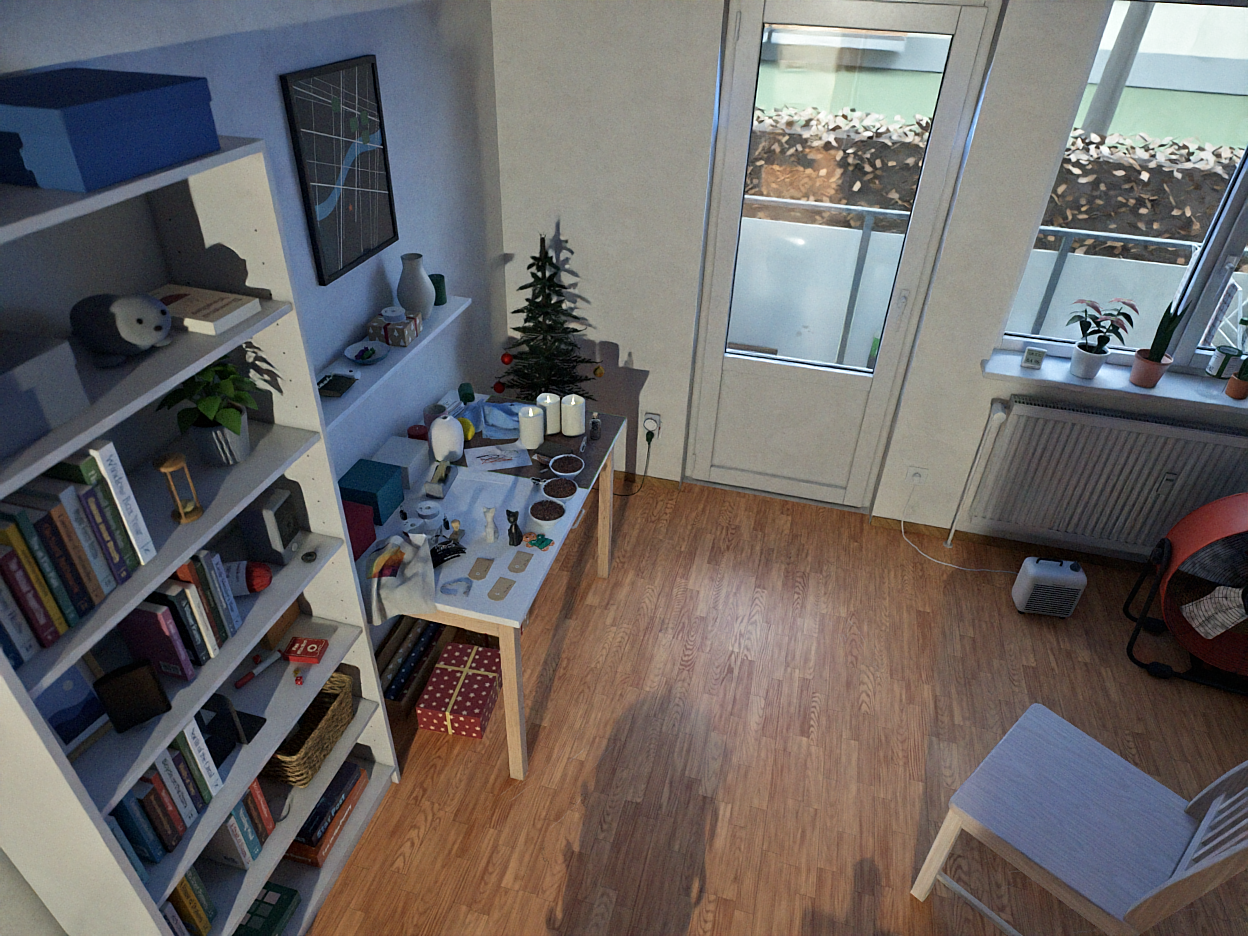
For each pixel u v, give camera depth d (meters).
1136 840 1.906
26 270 1.315
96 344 1.312
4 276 1.281
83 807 1.270
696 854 2.329
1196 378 3.035
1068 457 3.140
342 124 2.114
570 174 3.137
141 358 1.355
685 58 2.802
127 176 1.170
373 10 2.184
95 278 1.446
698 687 2.845
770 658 2.969
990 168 2.745
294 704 1.880
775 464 3.775
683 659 2.952
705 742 2.653
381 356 2.313
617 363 3.552
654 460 3.791
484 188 3.092
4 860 1.508
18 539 1.134
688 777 2.541
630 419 3.698
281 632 2.045
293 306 1.577
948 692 2.860
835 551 3.497
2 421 1.083
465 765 2.552
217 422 1.596
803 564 3.418
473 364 3.289
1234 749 2.690
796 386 3.524
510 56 2.950
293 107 1.906
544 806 2.442
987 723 2.752
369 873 2.252
